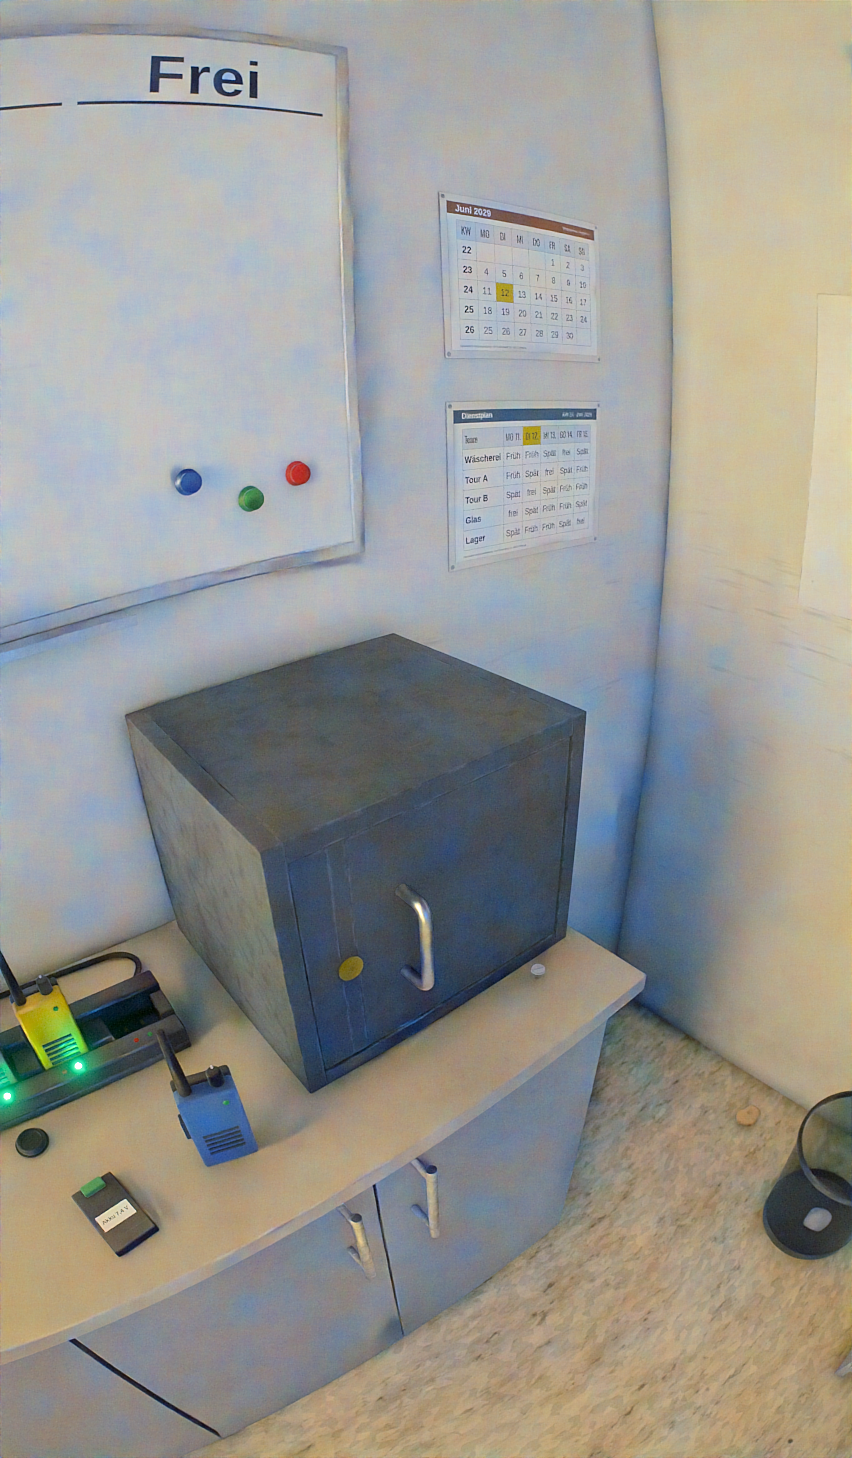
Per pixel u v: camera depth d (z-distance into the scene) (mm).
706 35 784
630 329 1066
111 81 476
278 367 732
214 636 818
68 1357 479
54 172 495
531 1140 882
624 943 1732
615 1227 1198
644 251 1024
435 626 1025
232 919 659
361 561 910
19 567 637
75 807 773
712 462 1173
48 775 740
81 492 651
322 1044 655
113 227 559
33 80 428
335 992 641
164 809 736
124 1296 452
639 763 1507
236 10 511
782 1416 754
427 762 647
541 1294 1079
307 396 767
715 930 1488
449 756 656
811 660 1145
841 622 1079
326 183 670
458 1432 828
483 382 927
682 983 1609
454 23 661
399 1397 895
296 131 619
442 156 750
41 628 670
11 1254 467
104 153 515
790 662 1180
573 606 1200
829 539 913
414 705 753
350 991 653
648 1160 1335
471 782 659
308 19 561
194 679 820
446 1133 642
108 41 448
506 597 1094
